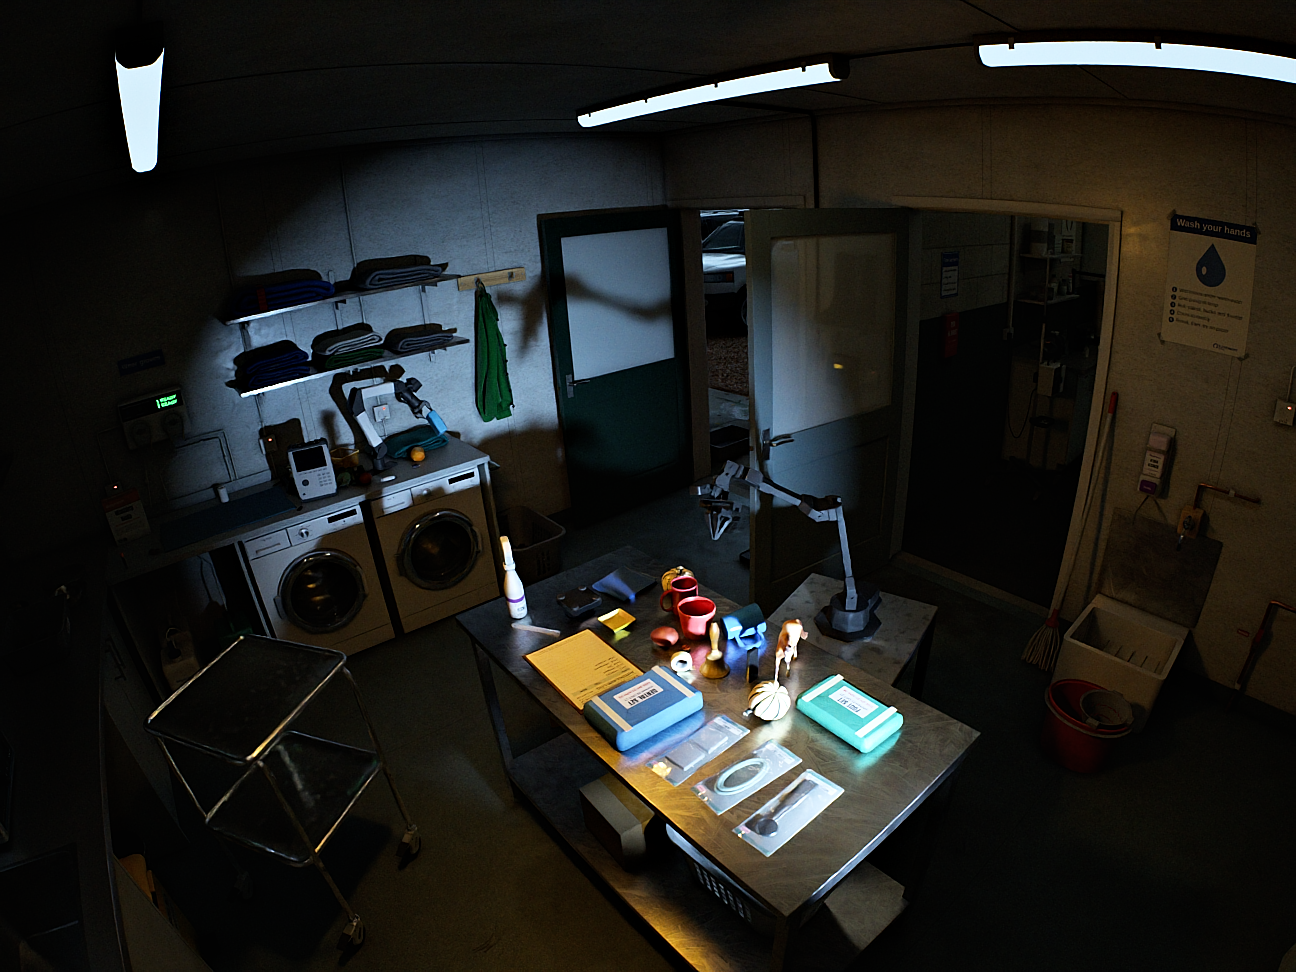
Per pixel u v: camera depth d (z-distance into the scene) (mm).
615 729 1558
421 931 1961
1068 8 1143
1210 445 2295
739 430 6017
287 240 3145
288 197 3074
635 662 1885
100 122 1410
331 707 3063
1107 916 1698
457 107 2556
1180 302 2232
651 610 2121
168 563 2650
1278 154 1661
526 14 1376
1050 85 2085
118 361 2787
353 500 3137
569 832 2138
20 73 821
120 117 1439
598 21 1497
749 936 1725
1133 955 1530
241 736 1632
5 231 2230
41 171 1693
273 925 1933
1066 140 2377
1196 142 1929
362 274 3343
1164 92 1791
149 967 1147
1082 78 1863
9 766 1362
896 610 2192
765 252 2745
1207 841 1830
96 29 801
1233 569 2317
